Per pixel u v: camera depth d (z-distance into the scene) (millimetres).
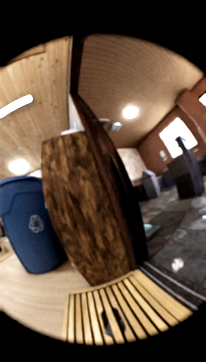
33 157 1954
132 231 339
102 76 434
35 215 493
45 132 1375
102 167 346
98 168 355
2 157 1000
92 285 217
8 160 1266
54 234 625
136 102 1113
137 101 1074
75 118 605
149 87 555
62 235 268
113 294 155
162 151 2516
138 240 314
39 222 504
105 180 337
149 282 144
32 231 413
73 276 309
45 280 219
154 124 2026
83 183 329
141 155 3861
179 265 129
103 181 348
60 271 355
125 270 274
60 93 597
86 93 795
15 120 558
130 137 2892
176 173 930
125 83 582
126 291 143
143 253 324
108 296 147
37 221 489
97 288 198
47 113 905
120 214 321
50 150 326
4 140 704
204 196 400
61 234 268
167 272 140
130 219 349
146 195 2314
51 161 317
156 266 220
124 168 374
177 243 274
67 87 524
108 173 343
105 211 325
